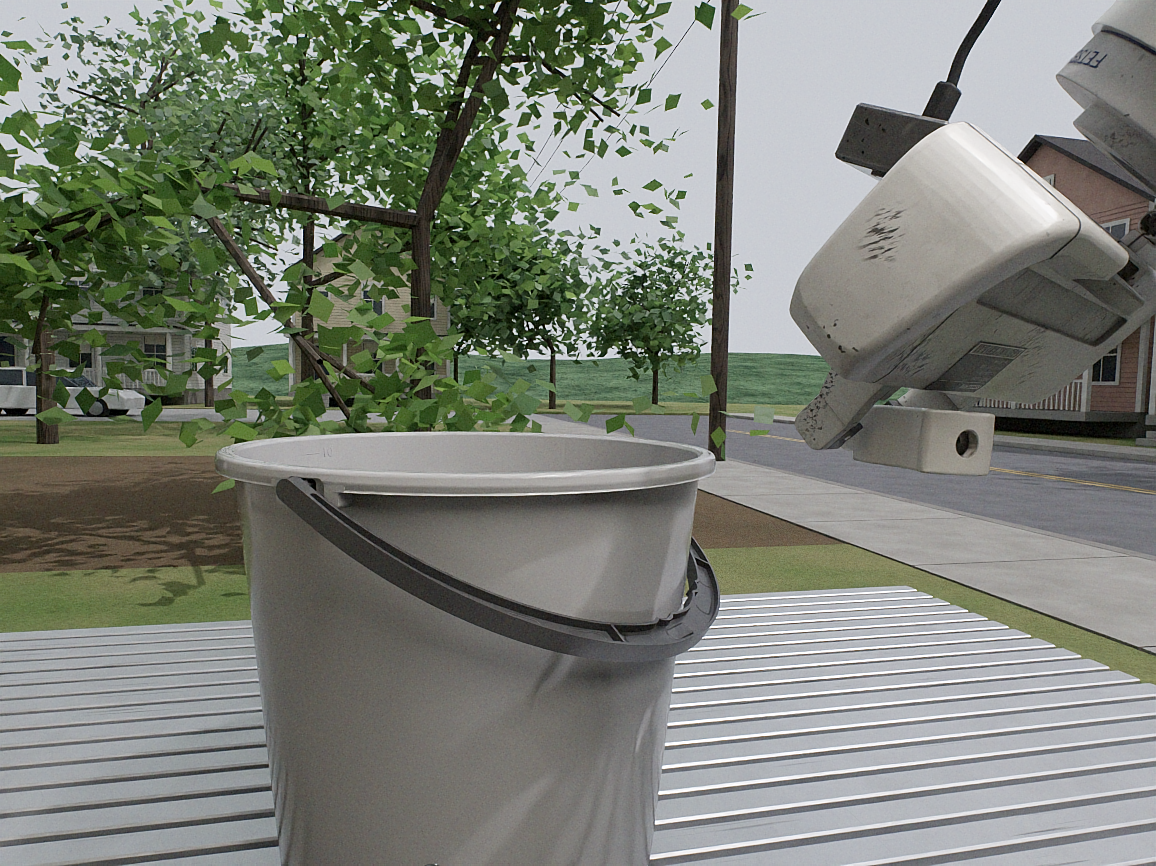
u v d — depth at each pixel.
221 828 0.463
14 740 0.571
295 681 0.345
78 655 0.749
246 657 0.755
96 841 0.448
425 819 0.332
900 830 0.483
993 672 0.745
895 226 0.216
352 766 0.336
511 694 0.327
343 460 0.515
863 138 0.304
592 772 0.353
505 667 0.324
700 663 0.766
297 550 0.330
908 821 0.485
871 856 0.447
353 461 0.522
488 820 0.335
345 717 0.333
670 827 0.481
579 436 0.553
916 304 0.210
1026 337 0.271
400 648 0.320
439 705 0.323
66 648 0.775
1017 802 0.509
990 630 0.887
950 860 0.454
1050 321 0.276
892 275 0.215
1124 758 0.573
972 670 0.750
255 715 0.621
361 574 0.318
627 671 0.358
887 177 0.220
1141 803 0.510
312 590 0.329
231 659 0.752
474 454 0.566
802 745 0.585
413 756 0.328
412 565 0.295
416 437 0.553
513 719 0.329
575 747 0.345
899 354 0.230
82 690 0.664
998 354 0.271
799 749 0.578
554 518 0.320
